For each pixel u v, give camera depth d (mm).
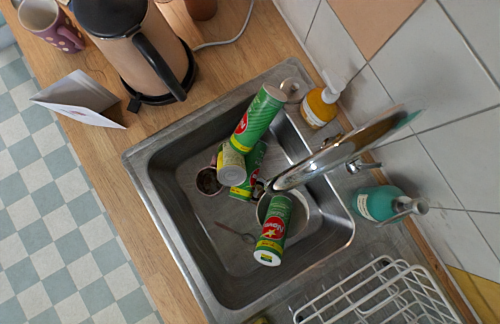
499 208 347
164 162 651
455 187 400
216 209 729
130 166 568
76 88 476
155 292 544
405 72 369
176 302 542
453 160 375
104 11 368
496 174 325
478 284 476
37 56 597
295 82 579
